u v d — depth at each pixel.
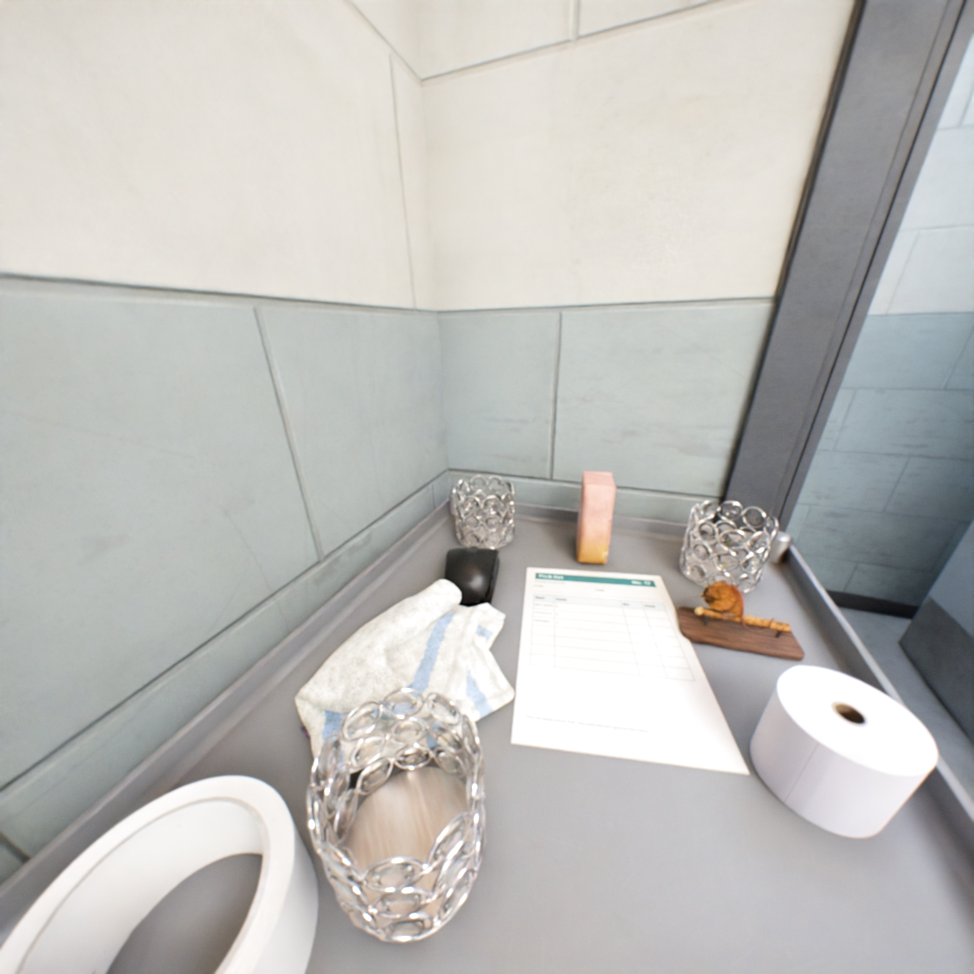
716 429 0.451
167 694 0.250
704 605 0.374
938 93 0.297
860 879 0.187
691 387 0.442
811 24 0.306
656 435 0.477
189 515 0.247
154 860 0.178
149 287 0.211
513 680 0.298
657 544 0.481
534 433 0.531
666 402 0.457
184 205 0.221
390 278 0.406
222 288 0.247
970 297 1.122
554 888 0.186
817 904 0.179
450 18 0.380
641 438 0.484
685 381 0.441
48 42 0.166
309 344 0.319
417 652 0.280
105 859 0.161
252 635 0.305
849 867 0.191
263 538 0.302
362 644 0.265
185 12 0.210
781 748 0.213
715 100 0.341
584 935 0.172
